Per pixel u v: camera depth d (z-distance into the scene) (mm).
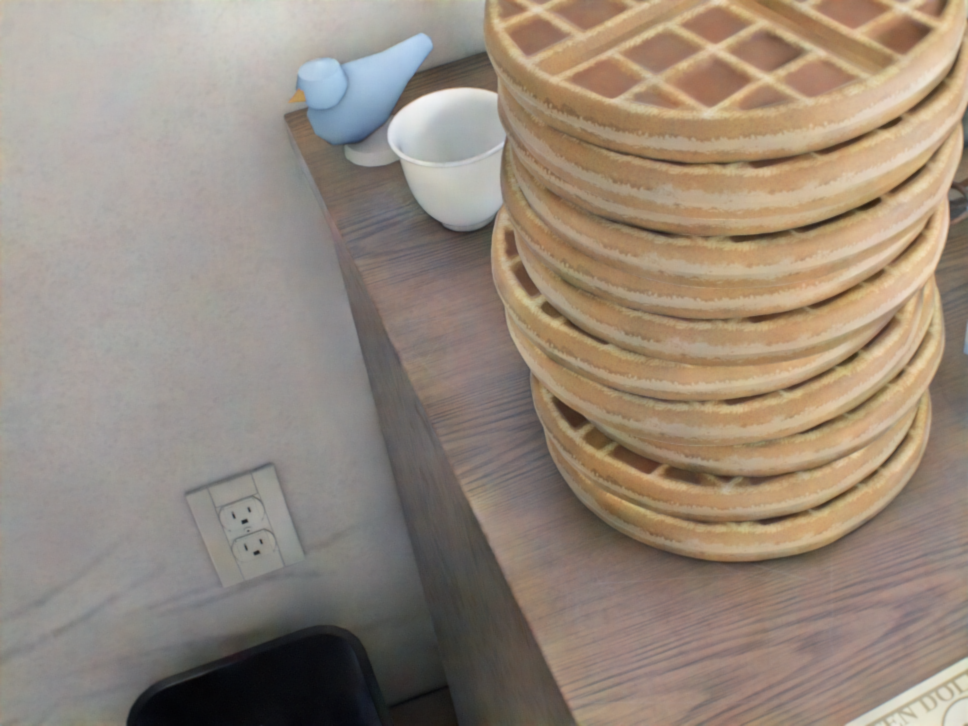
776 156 477
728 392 552
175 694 1179
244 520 1129
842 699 560
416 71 930
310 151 876
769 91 476
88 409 1012
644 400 562
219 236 959
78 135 877
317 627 1193
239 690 1201
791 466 593
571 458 631
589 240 532
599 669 586
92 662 1178
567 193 531
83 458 1039
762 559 613
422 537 1070
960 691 554
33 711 1192
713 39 506
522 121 522
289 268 995
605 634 598
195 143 908
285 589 1201
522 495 658
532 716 786
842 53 494
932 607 584
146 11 841
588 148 498
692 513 604
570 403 586
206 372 1027
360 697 1222
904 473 620
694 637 591
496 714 981
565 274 556
